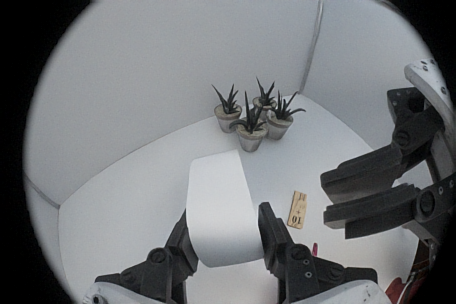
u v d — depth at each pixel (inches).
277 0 9.66
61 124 5.10
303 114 24.41
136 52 8.40
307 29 16.19
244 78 20.14
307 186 14.68
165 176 14.86
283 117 16.73
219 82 18.36
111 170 14.70
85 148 10.30
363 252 8.85
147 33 7.44
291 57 20.96
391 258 6.58
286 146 18.54
